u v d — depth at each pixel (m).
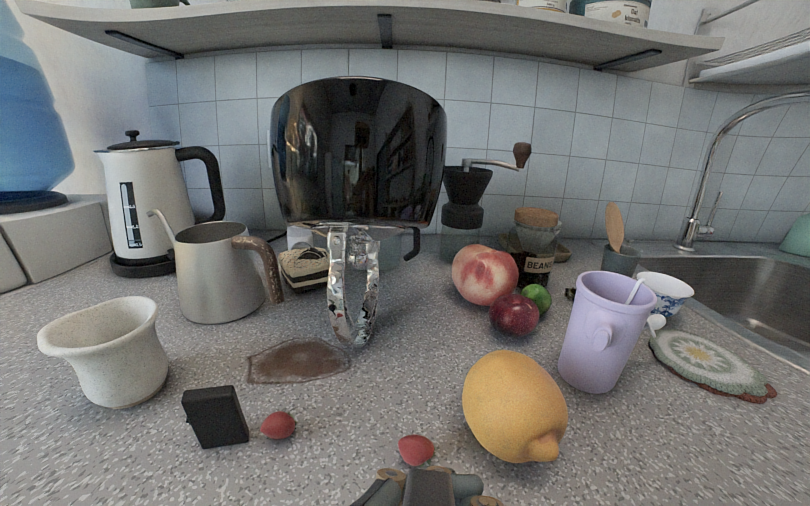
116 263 0.443
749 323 0.628
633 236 0.723
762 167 0.665
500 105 0.621
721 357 0.284
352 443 0.218
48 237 0.437
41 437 0.193
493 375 0.209
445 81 0.605
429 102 0.279
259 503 0.165
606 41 0.437
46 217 0.434
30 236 0.414
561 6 0.432
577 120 0.630
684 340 0.316
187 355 0.291
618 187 0.681
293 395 0.260
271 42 0.554
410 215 0.281
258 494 0.170
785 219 0.715
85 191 0.669
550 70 0.596
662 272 0.620
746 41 0.578
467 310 0.411
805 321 0.566
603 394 0.260
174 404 0.230
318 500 0.172
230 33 0.475
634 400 0.249
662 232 0.721
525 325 0.327
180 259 0.331
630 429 0.220
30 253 0.415
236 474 0.181
